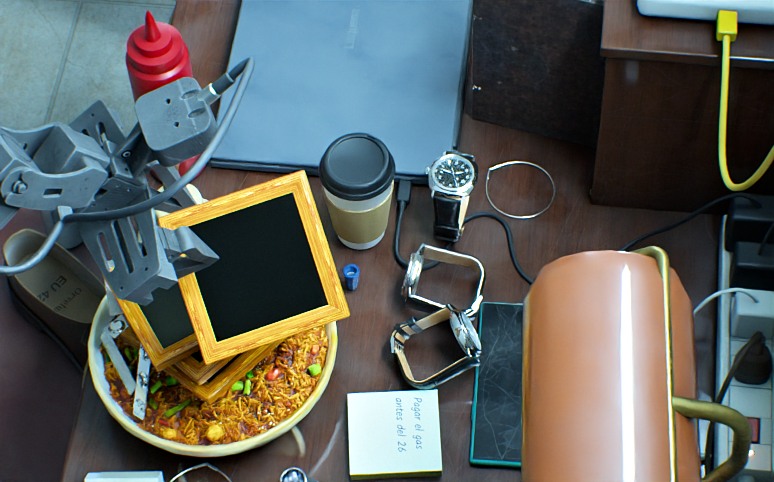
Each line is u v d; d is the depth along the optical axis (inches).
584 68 63.45
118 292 49.76
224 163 66.51
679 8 57.94
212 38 70.39
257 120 67.11
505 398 60.87
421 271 64.18
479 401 60.84
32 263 47.13
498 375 61.37
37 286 76.93
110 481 59.01
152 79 61.53
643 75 59.33
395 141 66.41
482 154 66.95
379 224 63.41
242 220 54.26
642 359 45.77
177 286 58.80
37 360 76.13
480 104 66.93
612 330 46.14
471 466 59.89
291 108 67.38
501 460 59.60
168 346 57.30
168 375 59.32
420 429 60.22
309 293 54.78
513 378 61.29
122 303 58.60
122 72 108.41
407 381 61.07
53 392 75.26
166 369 58.18
